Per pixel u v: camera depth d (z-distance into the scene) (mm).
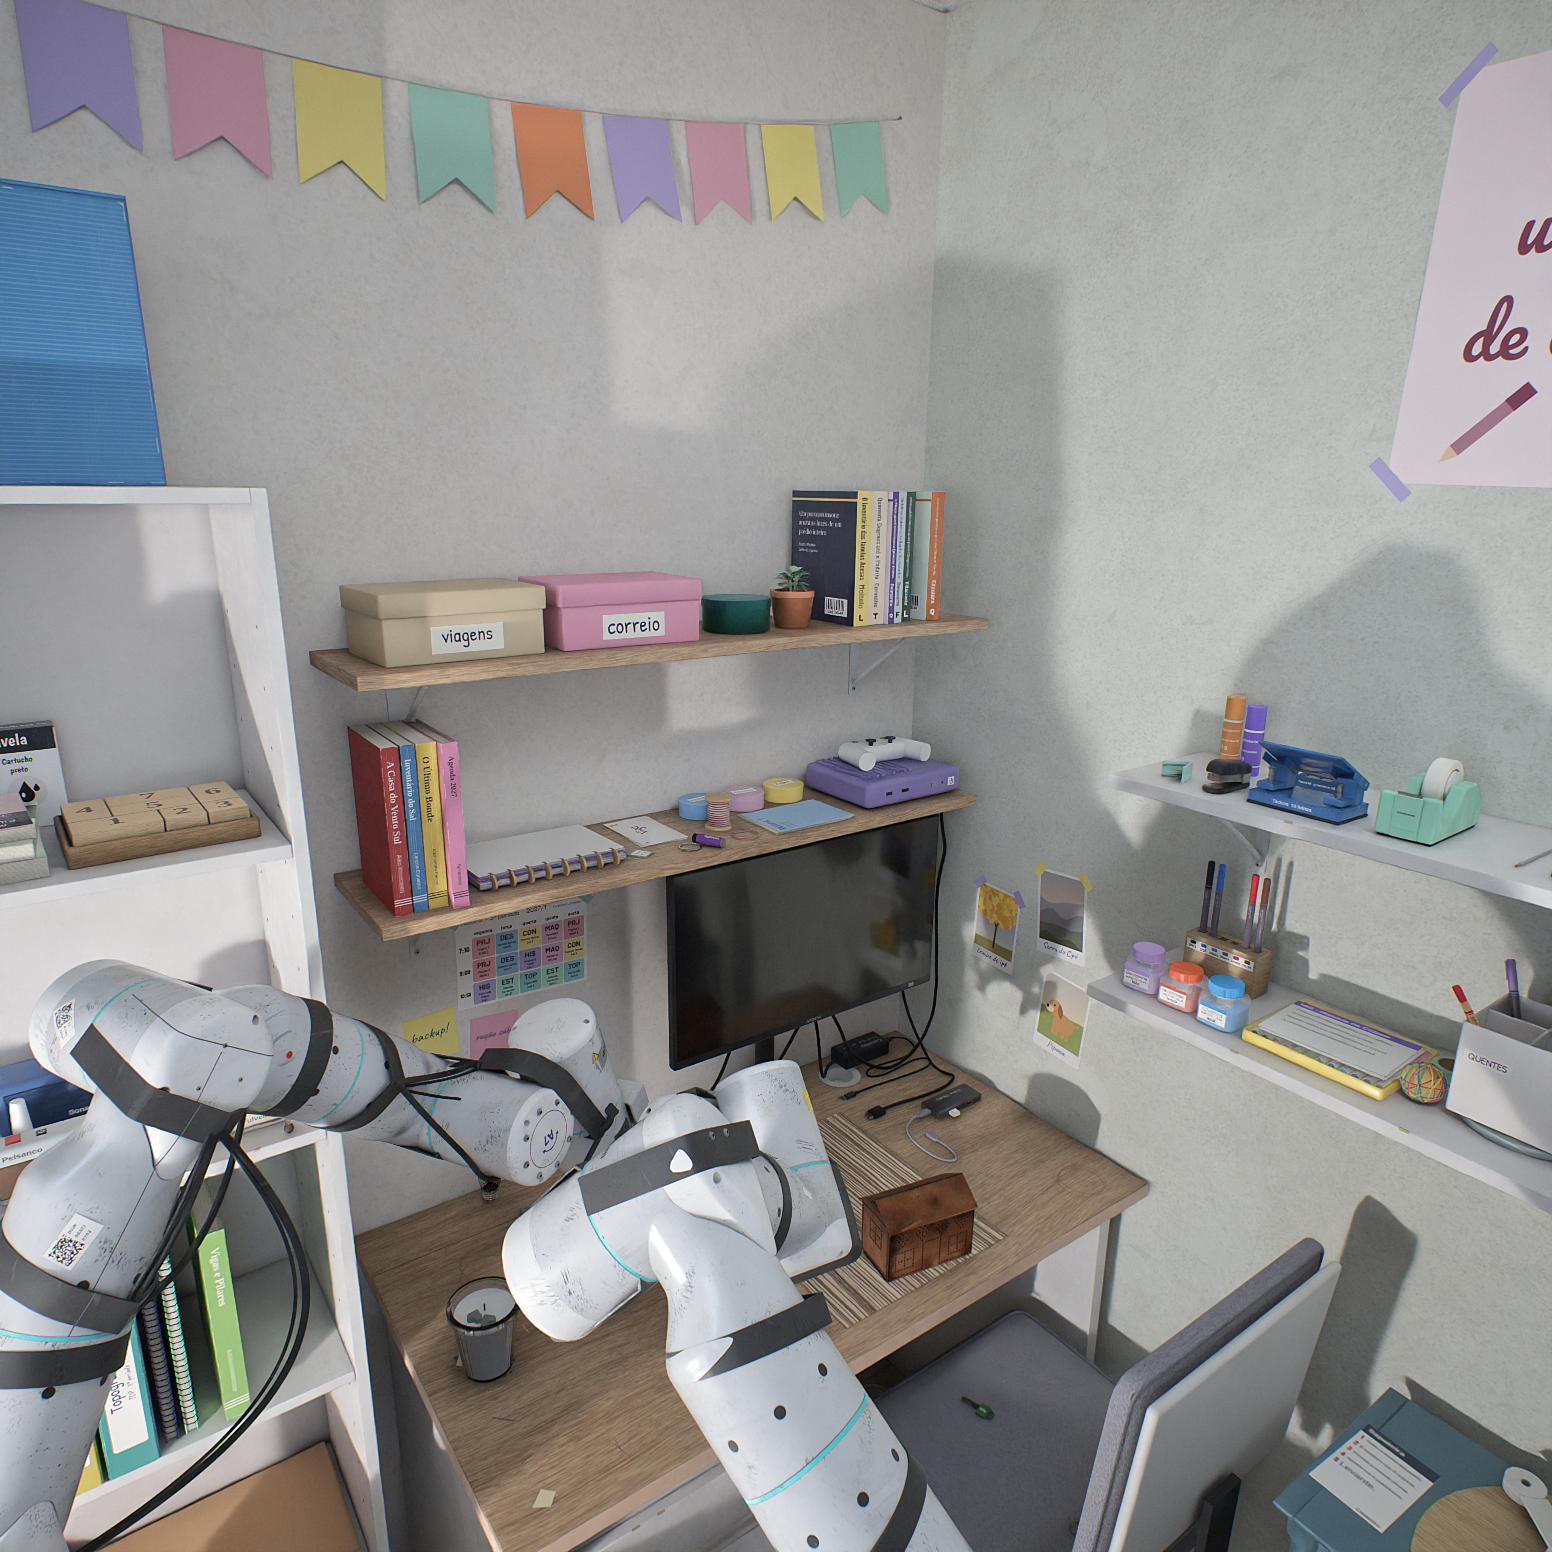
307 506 1287
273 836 1123
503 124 1319
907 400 1793
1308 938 1406
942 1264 1494
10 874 985
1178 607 1488
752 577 1691
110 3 1075
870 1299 1429
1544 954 1183
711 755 1723
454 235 1315
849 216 1643
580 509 1494
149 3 1093
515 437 1417
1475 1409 1322
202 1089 777
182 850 1079
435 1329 1373
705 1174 727
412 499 1357
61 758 1181
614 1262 736
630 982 1732
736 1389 679
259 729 1156
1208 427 1411
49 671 1156
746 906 1612
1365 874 1332
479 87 1293
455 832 1272
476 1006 1576
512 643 1294
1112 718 1607
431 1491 1493
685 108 1451
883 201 1667
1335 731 1335
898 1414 1578
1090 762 1653
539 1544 1097
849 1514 657
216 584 1231
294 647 1315
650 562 1578
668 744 1670
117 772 1216
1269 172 1298
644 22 1392
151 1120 752
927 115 1685
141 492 950
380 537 1345
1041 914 1783
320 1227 1342
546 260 1387
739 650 1443
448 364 1345
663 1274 730
